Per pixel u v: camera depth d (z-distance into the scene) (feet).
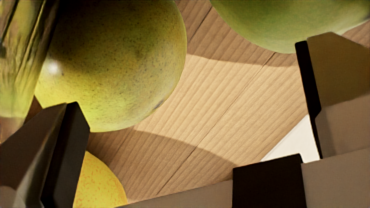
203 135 1.346
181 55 0.973
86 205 1.302
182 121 1.319
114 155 1.450
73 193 0.355
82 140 0.386
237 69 1.179
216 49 1.147
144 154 1.429
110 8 0.903
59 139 0.366
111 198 1.349
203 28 1.112
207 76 1.204
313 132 0.306
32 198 0.324
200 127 1.326
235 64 1.170
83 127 0.392
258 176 0.218
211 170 1.442
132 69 0.909
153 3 0.938
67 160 0.358
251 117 1.280
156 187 1.528
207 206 0.218
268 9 0.747
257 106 1.251
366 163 0.212
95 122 0.952
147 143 1.395
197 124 1.320
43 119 0.381
